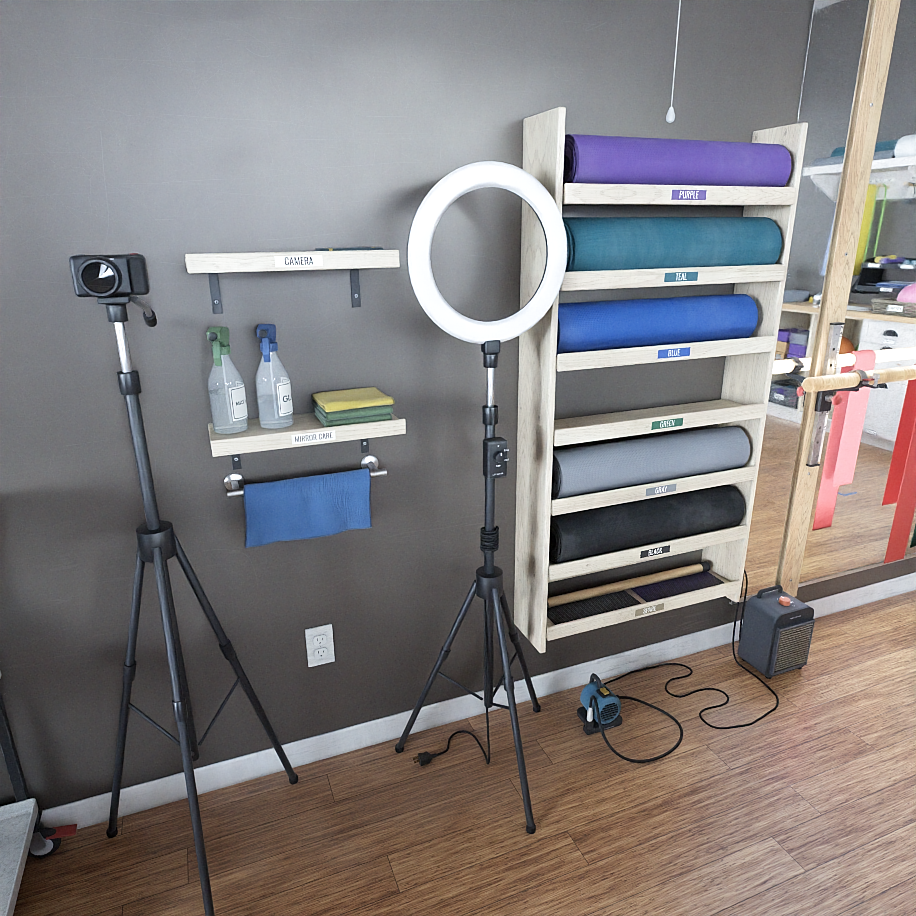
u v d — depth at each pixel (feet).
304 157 4.548
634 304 5.463
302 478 4.947
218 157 4.358
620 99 5.268
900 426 7.188
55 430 4.477
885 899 4.714
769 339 5.838
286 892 4.812
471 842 5.191
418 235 4.333
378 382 5.219
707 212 5.880
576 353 5.153
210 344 4.679
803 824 5.315
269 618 5.472
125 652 5.108
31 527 4.600
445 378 5.420
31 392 4.359
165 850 5.152
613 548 5.949
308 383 5.017
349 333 5.020
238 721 5.648
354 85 4.531
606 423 5.468
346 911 4.672
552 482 5.718
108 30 3.952
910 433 7.285
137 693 5.241
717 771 5.845
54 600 4.800
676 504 6.155
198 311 4.587
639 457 5.751
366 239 4.862
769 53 5.640
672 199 5.060
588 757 6.017
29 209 4.067
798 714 6.521
